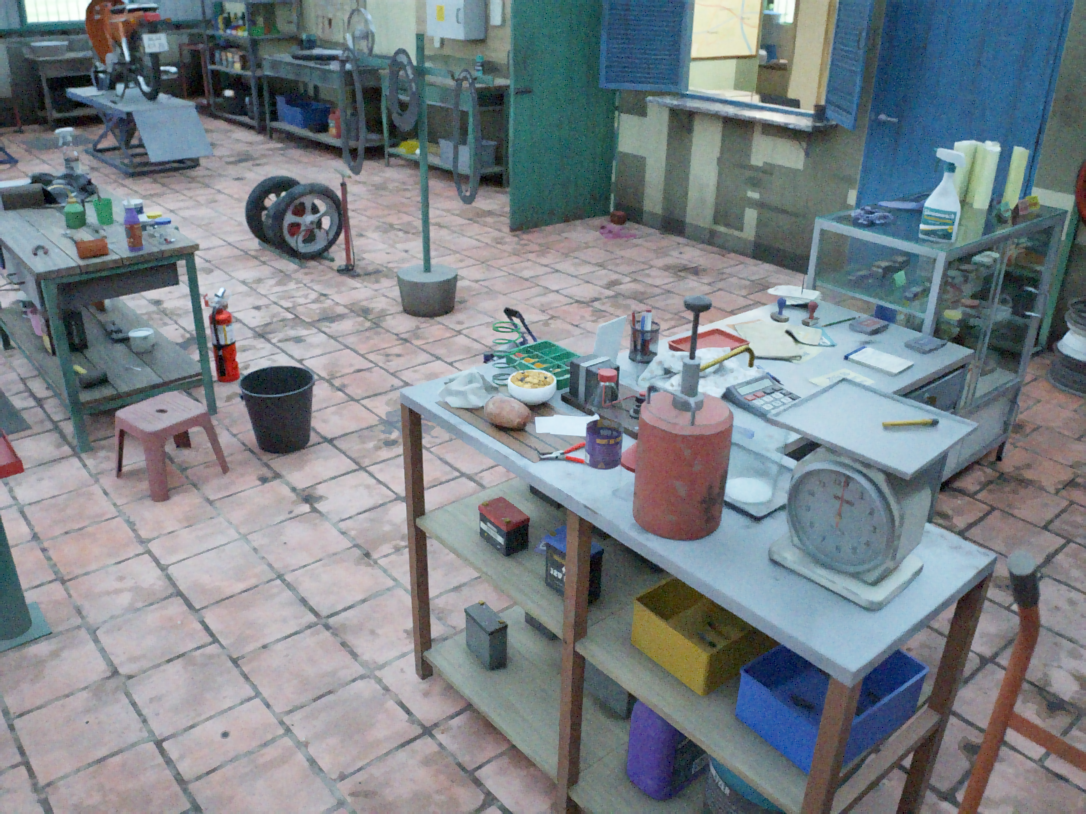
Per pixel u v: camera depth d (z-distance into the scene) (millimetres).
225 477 3380
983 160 3099
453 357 4445
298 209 5785
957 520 3229
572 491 1721
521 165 6281
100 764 2156
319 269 5639
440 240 6273
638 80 6125
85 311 4346
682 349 2546
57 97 10022
